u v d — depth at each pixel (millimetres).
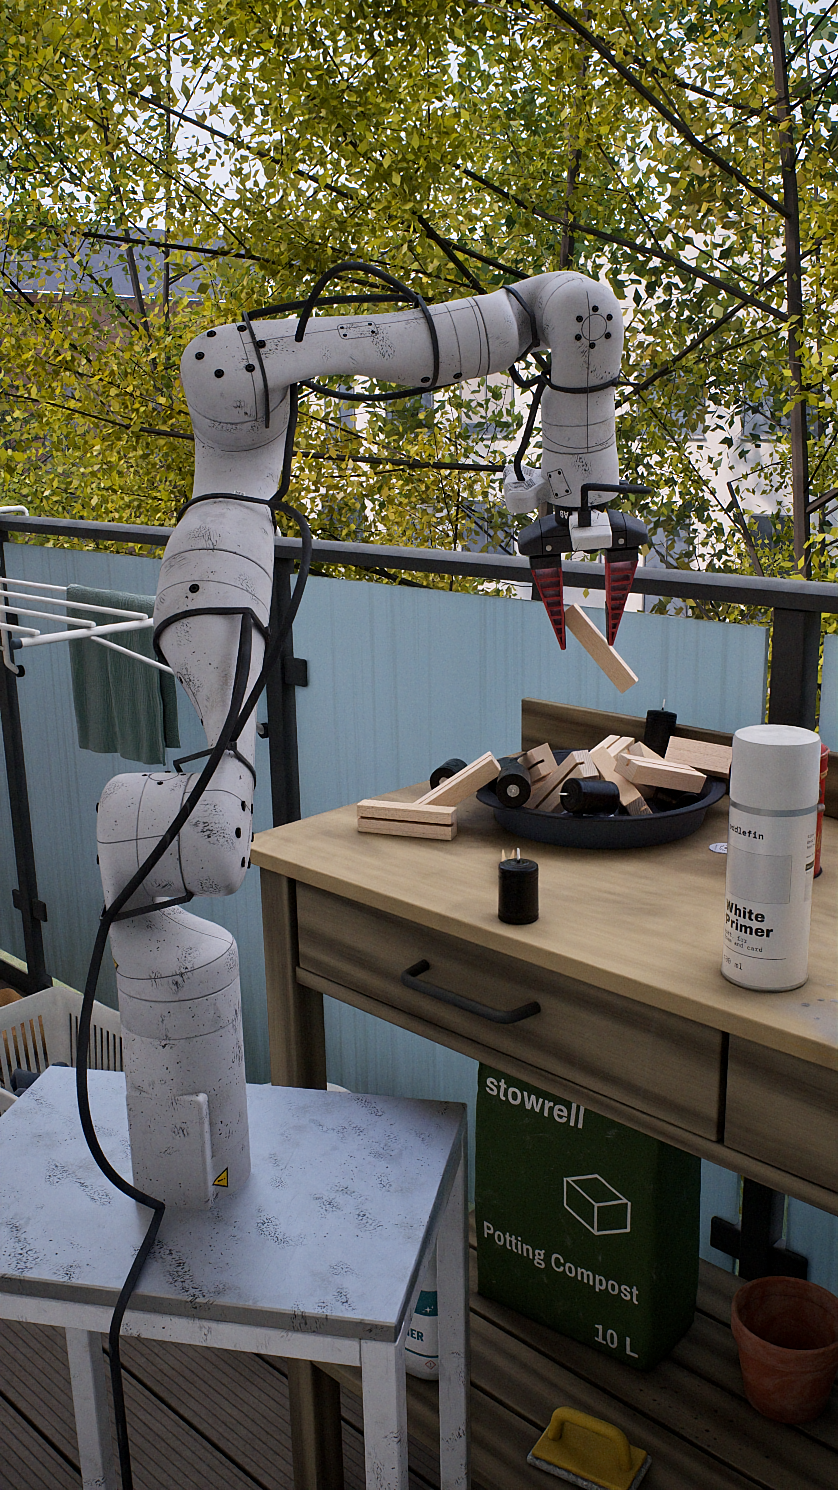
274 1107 1123
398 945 1234
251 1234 950
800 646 1429
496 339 1135
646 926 1110
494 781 1391
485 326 1131
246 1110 1013
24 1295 913
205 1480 1607
